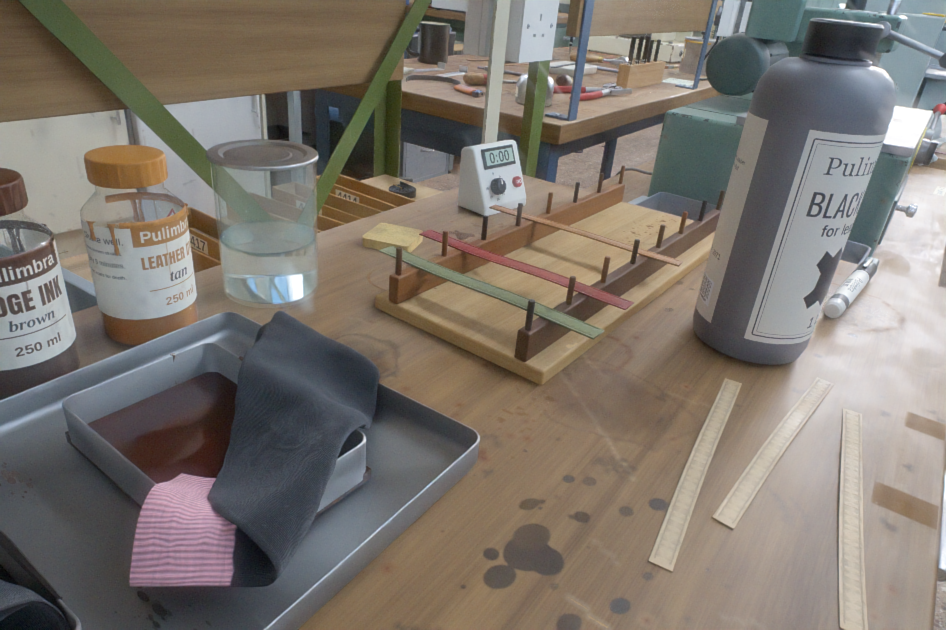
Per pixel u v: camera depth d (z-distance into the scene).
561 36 4.329
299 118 2.904
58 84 0.500
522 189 0.782
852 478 0.388
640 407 0.438
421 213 0.740
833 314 0.583
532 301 0.436
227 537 0.273
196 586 0.285
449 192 0.818
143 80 0.551
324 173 0.737
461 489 0.355
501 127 1.217
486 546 0.321
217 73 0.604
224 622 0.271
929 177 1.481
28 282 0.364
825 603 0.308
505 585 0.301
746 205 0.461
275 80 0.658
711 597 0.306
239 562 0.271
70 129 2.253
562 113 1.247
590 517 0.344
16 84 0.478
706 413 0.438
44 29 0.481
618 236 0.694
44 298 0.376
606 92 1.458
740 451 0.405
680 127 1.021
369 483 0.350
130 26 0.529
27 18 0.470
